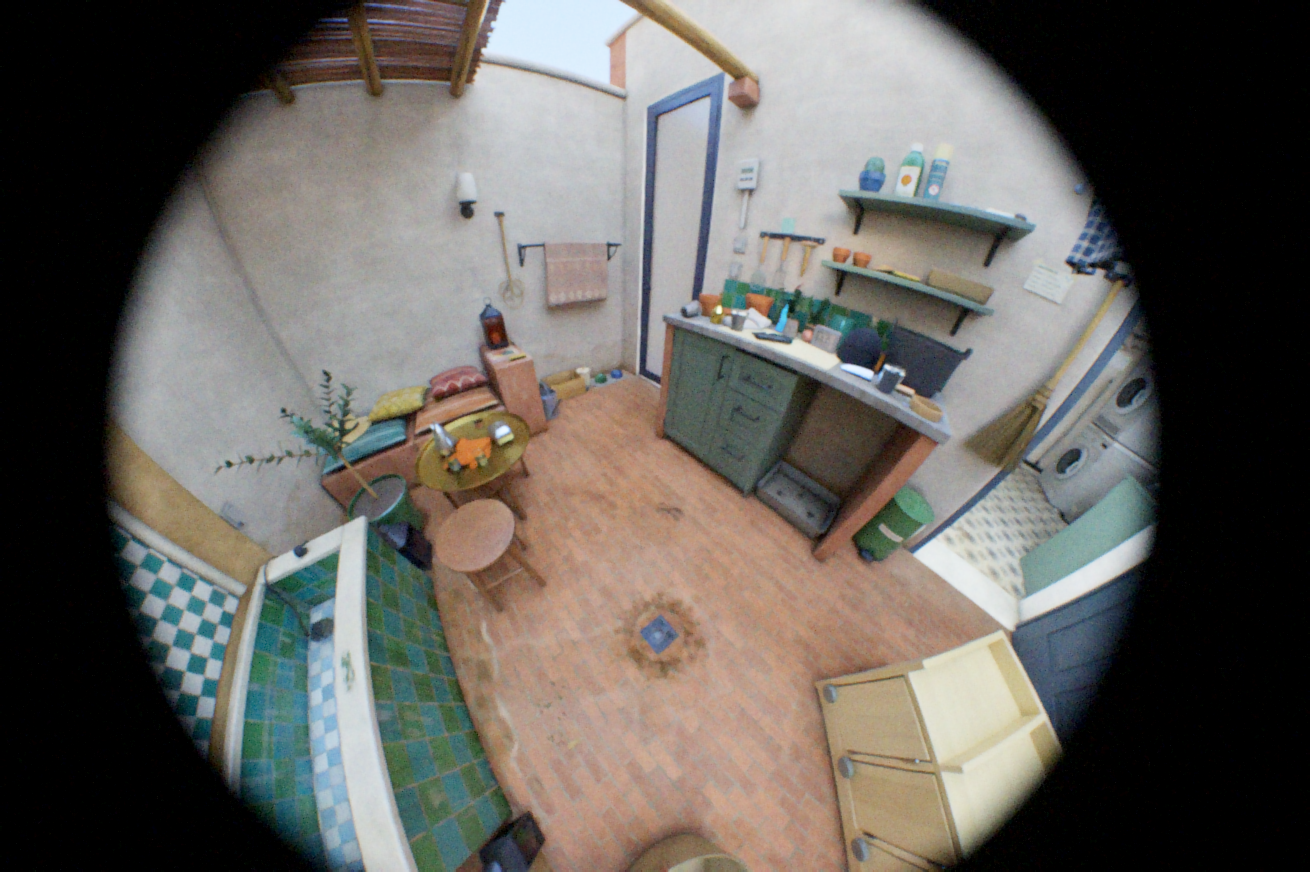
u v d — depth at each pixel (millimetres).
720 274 1468
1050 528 1004
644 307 2172
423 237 1141
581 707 693
